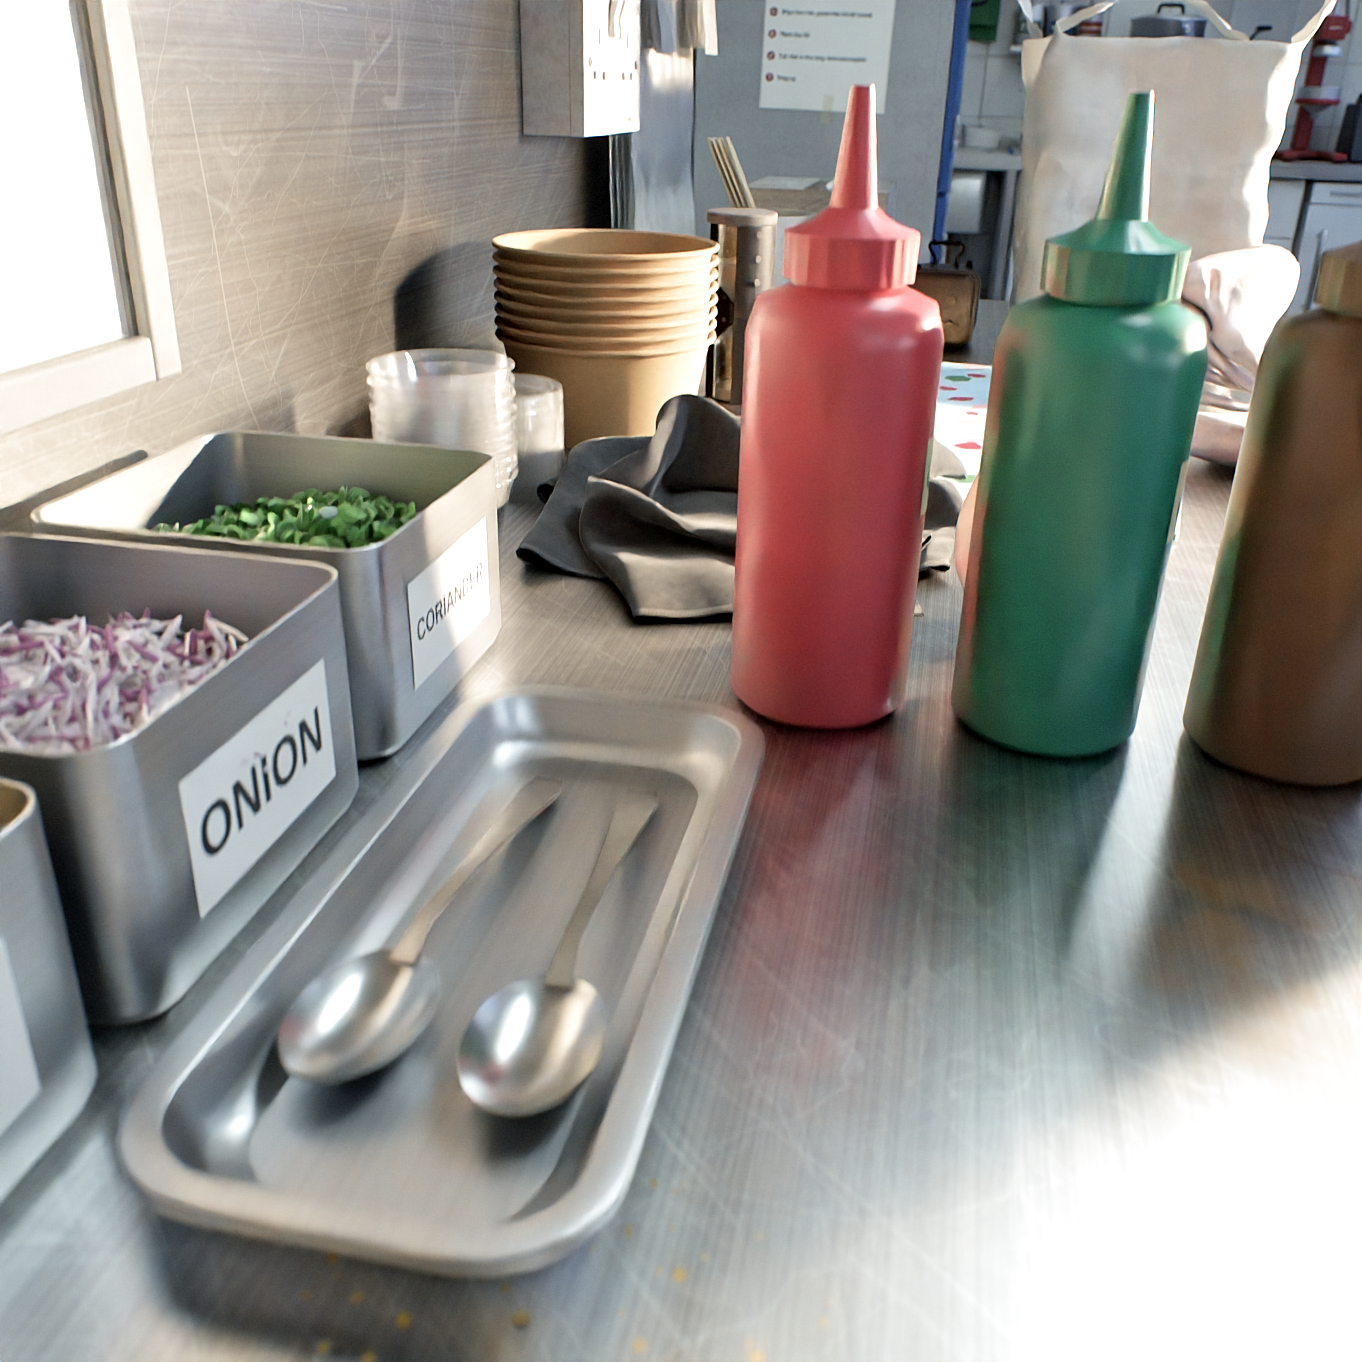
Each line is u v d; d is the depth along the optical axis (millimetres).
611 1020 279
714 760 379
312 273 565
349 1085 260
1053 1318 217
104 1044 272
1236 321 819
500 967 295
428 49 658
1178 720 426
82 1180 239
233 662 286
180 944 278
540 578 532
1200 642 402
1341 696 369
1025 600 379
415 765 349
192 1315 214
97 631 334
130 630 345
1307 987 300
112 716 299
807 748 401
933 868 341
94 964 266
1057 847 352
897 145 2130
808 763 393
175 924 275
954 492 599
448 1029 276
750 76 2132
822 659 398
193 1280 220
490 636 457
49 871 234
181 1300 216
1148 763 398
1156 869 344
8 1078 226
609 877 314
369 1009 276
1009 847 352
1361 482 344
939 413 802
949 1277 224
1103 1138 255
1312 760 379
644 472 577
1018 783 384
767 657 406
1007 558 379
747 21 2099
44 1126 238
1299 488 353
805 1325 215
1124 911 326
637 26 896
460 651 429
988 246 4791
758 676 411
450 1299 218
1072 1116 260
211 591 353
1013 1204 239
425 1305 216
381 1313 215
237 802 294
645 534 559
